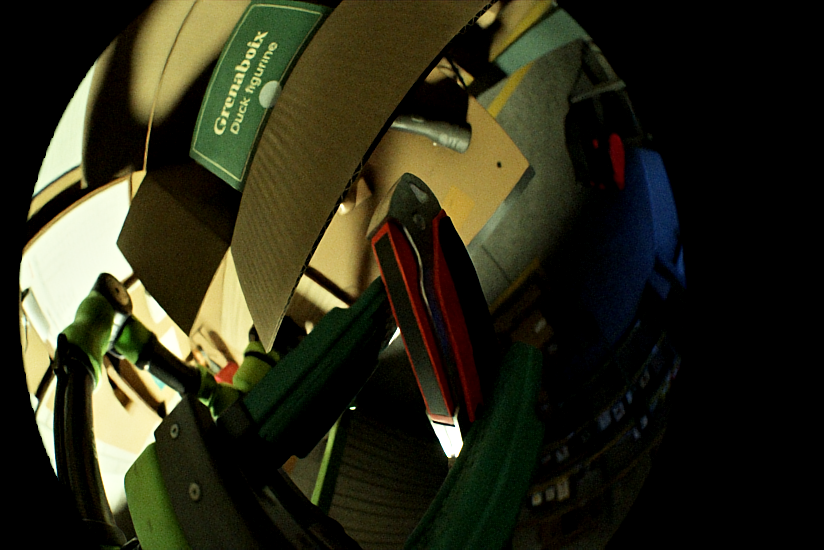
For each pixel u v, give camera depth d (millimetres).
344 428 401
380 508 1491
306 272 390
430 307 61
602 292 837
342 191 76
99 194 108
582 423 1142
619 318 811
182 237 177
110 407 246
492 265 1123
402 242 65
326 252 363
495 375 65
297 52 90
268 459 51
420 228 69
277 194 109
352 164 71
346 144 71
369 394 2160
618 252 598
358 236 334
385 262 68
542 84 388
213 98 114
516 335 1104
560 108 411
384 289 74
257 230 133
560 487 878
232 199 239
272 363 398
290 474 1414
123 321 133
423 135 209
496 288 1195
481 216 264
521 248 1001
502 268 1112
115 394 253
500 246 1045
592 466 604
